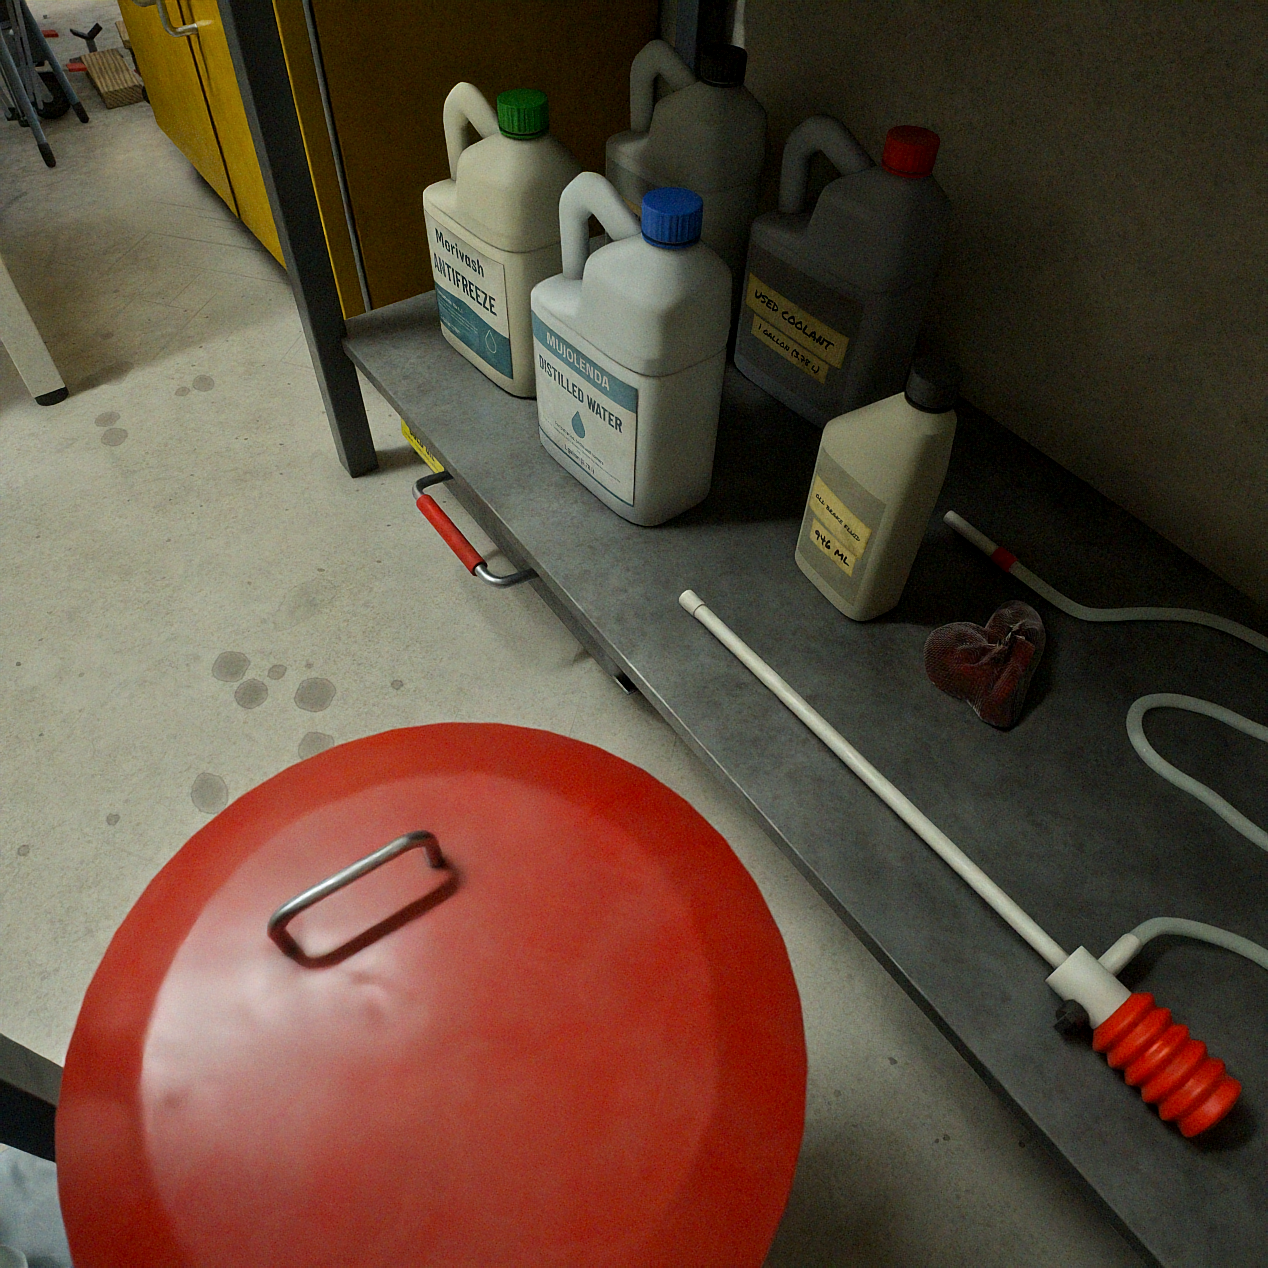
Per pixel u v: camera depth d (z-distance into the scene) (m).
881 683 0.742
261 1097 0.335
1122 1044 0.530
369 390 1.297
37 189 1.696
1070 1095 0.544
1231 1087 0.503
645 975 0.370
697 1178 0.325
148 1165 0.320
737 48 0.868
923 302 0.850
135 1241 0.308
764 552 0.832
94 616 1.022
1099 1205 0.515
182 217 1.621
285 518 1.128
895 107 0.924
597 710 0.959
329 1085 0.338
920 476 0.655
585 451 0.839
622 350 0.713
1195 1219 0.500
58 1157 0.330
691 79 0.907
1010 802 0.675
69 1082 0.347
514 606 1.047
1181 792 0.682
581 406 0.804
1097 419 0.899
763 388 0.982
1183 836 0.659
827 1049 0.749
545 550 0.827
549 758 0.443
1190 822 0.666
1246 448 0.786
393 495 1.159
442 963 0.369
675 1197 0.320
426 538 1.112
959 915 0.618
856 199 0.776
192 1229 0.307
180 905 0.387
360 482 1.173
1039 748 0.705
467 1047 0.348
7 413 1.253
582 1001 0.362
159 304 1.434
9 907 0.802
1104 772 0.693
